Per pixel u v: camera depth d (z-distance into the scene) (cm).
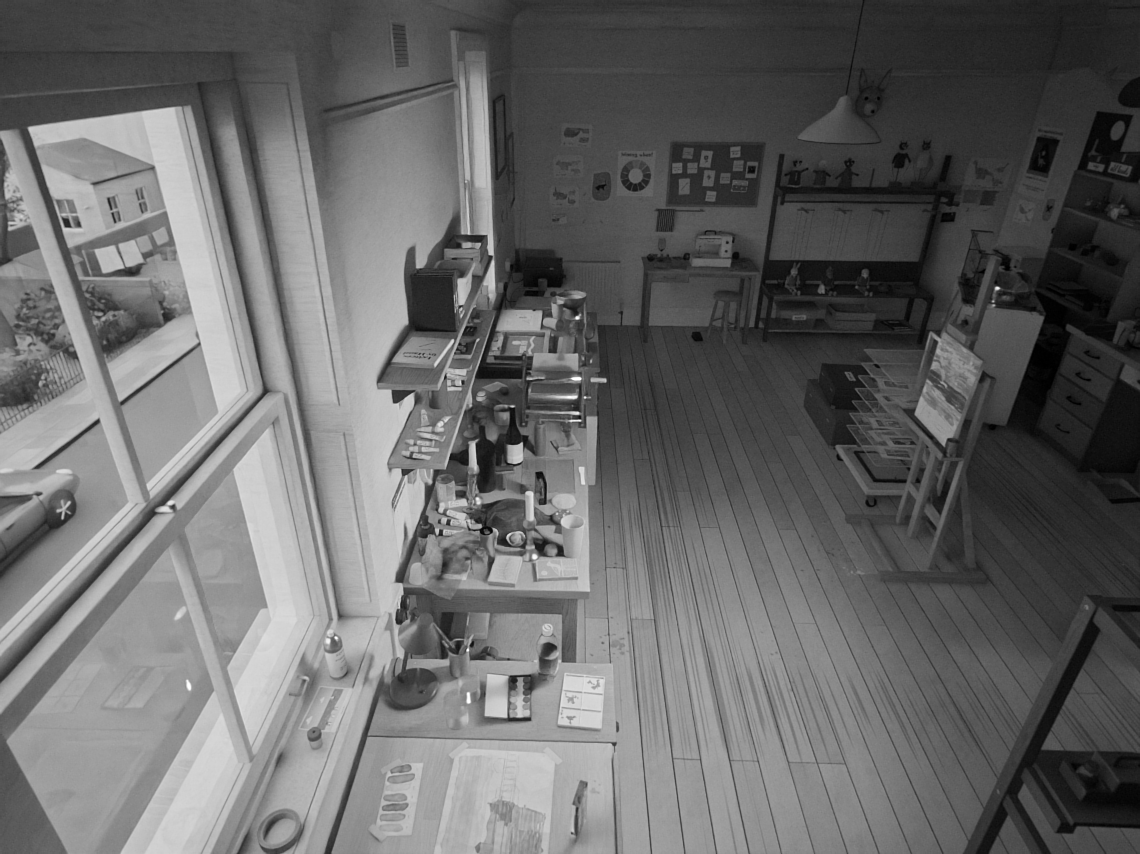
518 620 333.6
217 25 117.7
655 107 646.5
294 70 153.2
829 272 683.7
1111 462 484.3
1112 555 408.1
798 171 651.2
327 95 175.0
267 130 159.2
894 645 345.0
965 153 658.0
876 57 622.5
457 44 349.4
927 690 320.9
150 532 130.5
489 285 530.0
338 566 219.2
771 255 708.3
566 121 654.2
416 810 190.4
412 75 263.4
